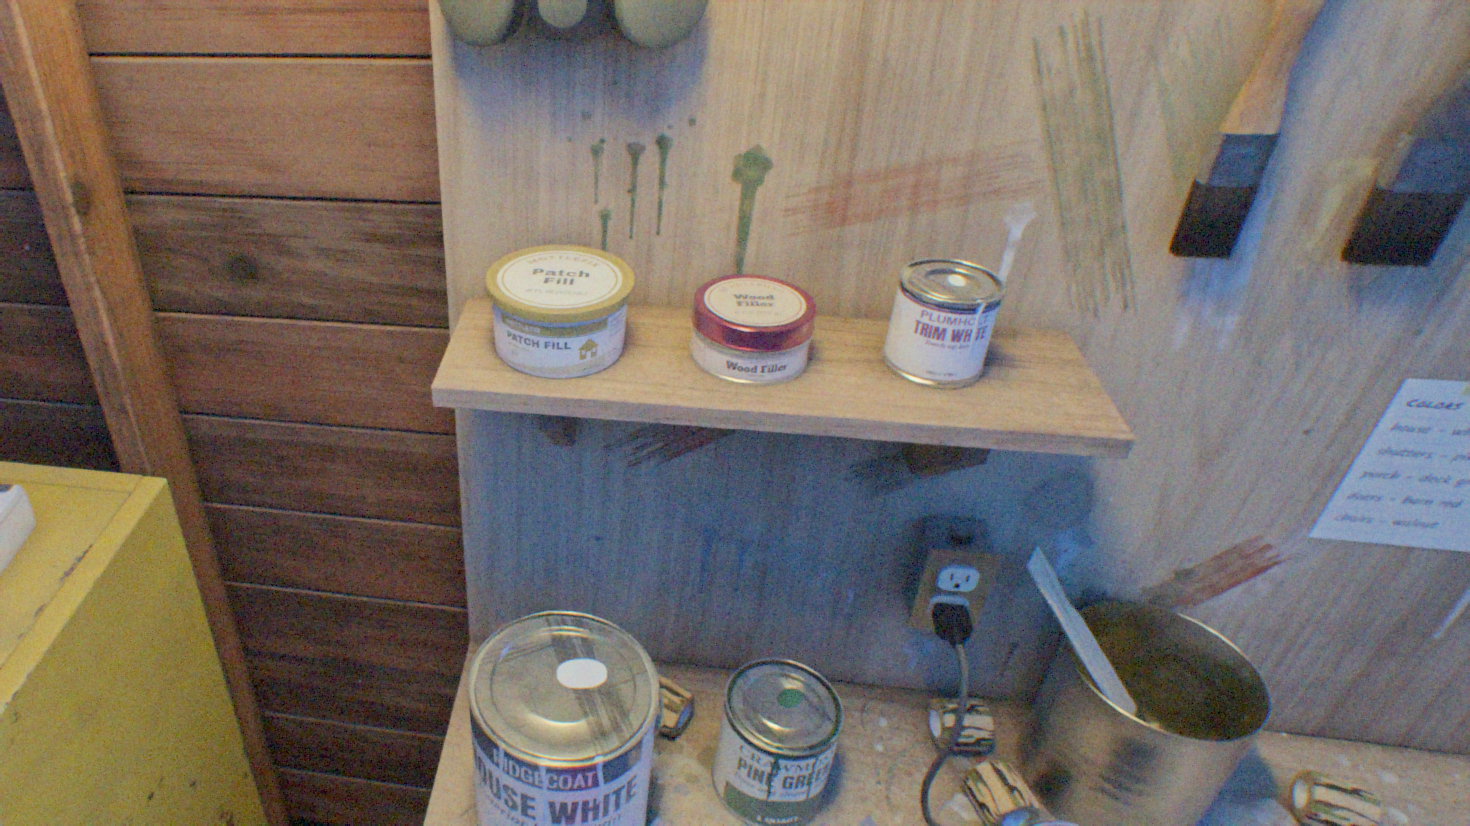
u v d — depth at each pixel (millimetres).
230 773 1294
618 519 969
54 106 852
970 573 862
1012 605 941
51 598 916
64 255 924
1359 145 658
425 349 1018
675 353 760
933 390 705
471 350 774
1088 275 743
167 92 904
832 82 697
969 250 749
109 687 974
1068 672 858
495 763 795
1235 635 912
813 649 1023
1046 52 660
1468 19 606
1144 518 857
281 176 933
